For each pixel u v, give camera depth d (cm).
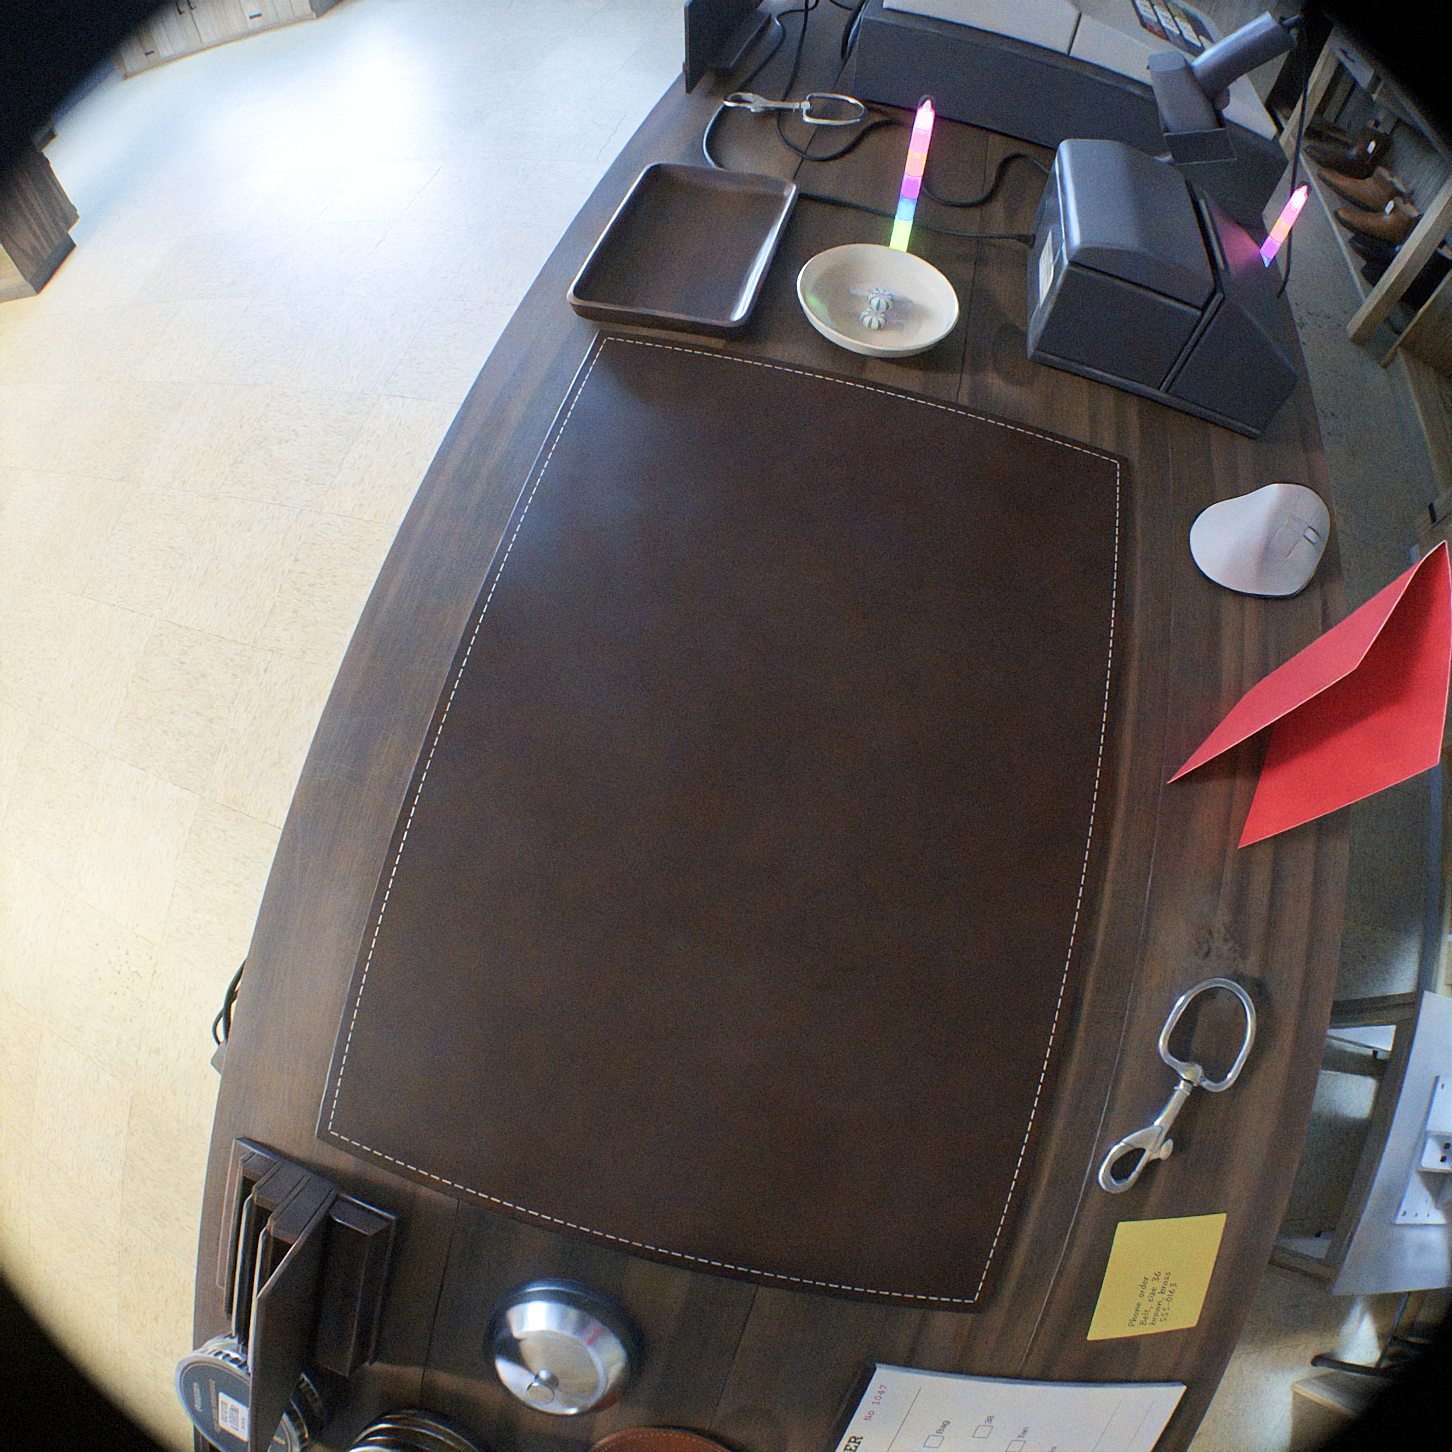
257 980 39.2
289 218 185.7
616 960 40.0
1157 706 45.2
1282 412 53.2
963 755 43.5
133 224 193.6
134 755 136.2
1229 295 40.6
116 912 126.5
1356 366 179.2
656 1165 36.9
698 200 56.6
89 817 131.8
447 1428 30.1
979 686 44.7
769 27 69.6
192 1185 111.3
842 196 58.1
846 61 66.9
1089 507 48.6
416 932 40.0
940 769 43.3
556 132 194.7
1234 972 40.5
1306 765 38.4
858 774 43.1
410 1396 31.9
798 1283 35.0
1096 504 48.7
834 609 45.9
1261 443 52.0
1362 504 162.4
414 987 39.2
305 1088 37.6
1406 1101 77.0
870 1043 39.0
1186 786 43.8
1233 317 41.8
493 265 174.8
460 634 45.5
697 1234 35.8
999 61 54.1
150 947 125.0
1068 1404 31.8
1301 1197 114.3
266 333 169.8
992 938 40.6
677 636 45.2
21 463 160.2
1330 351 179.9
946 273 55.4
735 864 41.6
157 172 205.2
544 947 40.1
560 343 52.2
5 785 132.6
